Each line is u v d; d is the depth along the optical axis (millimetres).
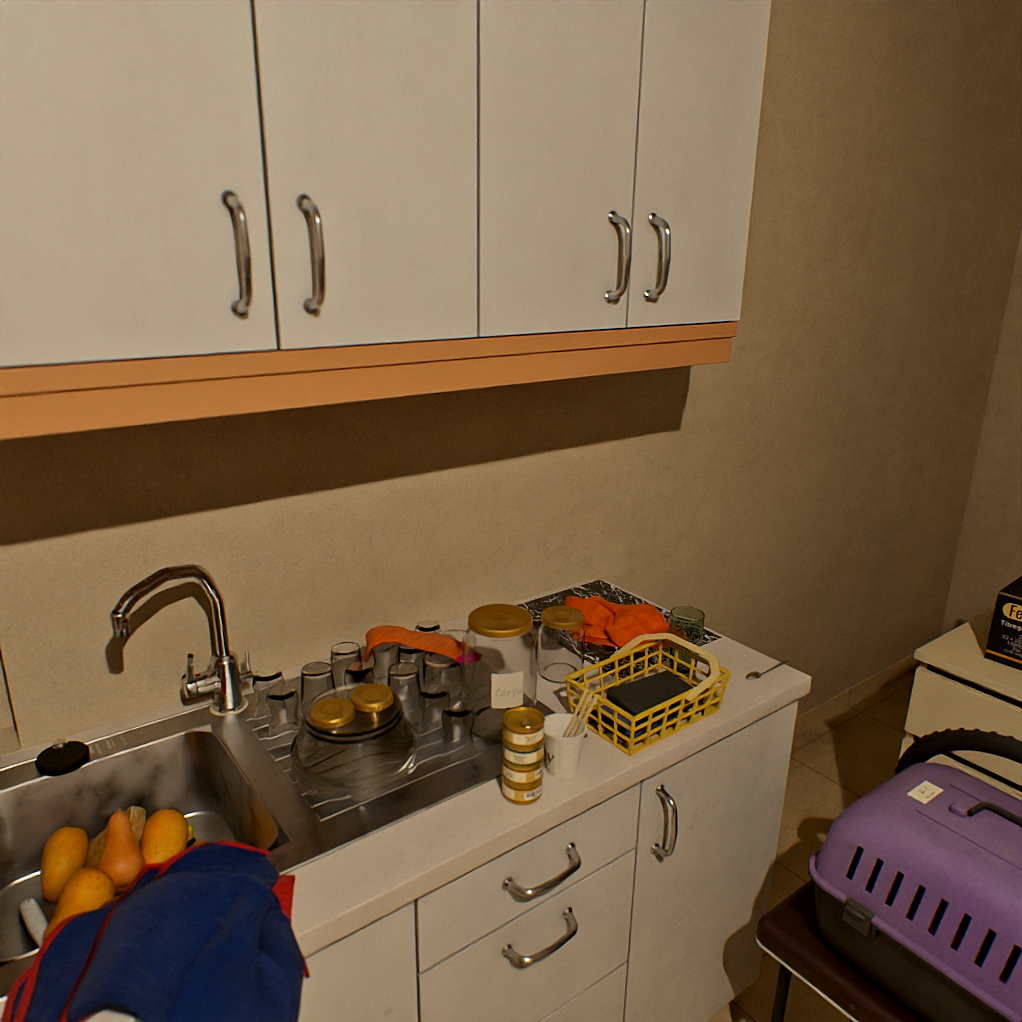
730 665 1645
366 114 1036
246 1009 912
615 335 1404
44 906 1229
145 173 903
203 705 1469
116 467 1320
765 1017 1874
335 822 1176
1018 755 1297
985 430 3254
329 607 1632
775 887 2259
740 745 1545
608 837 1360
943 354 2913
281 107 972
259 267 1005
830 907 1329
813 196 2230
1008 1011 1099
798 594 2732
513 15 1125
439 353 1199
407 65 1052
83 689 1379
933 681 1829
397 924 1110
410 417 1632
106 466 1310
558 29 1174
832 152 2231
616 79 1260
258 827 1247
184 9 885
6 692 1390
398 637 1521
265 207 991
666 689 1459
